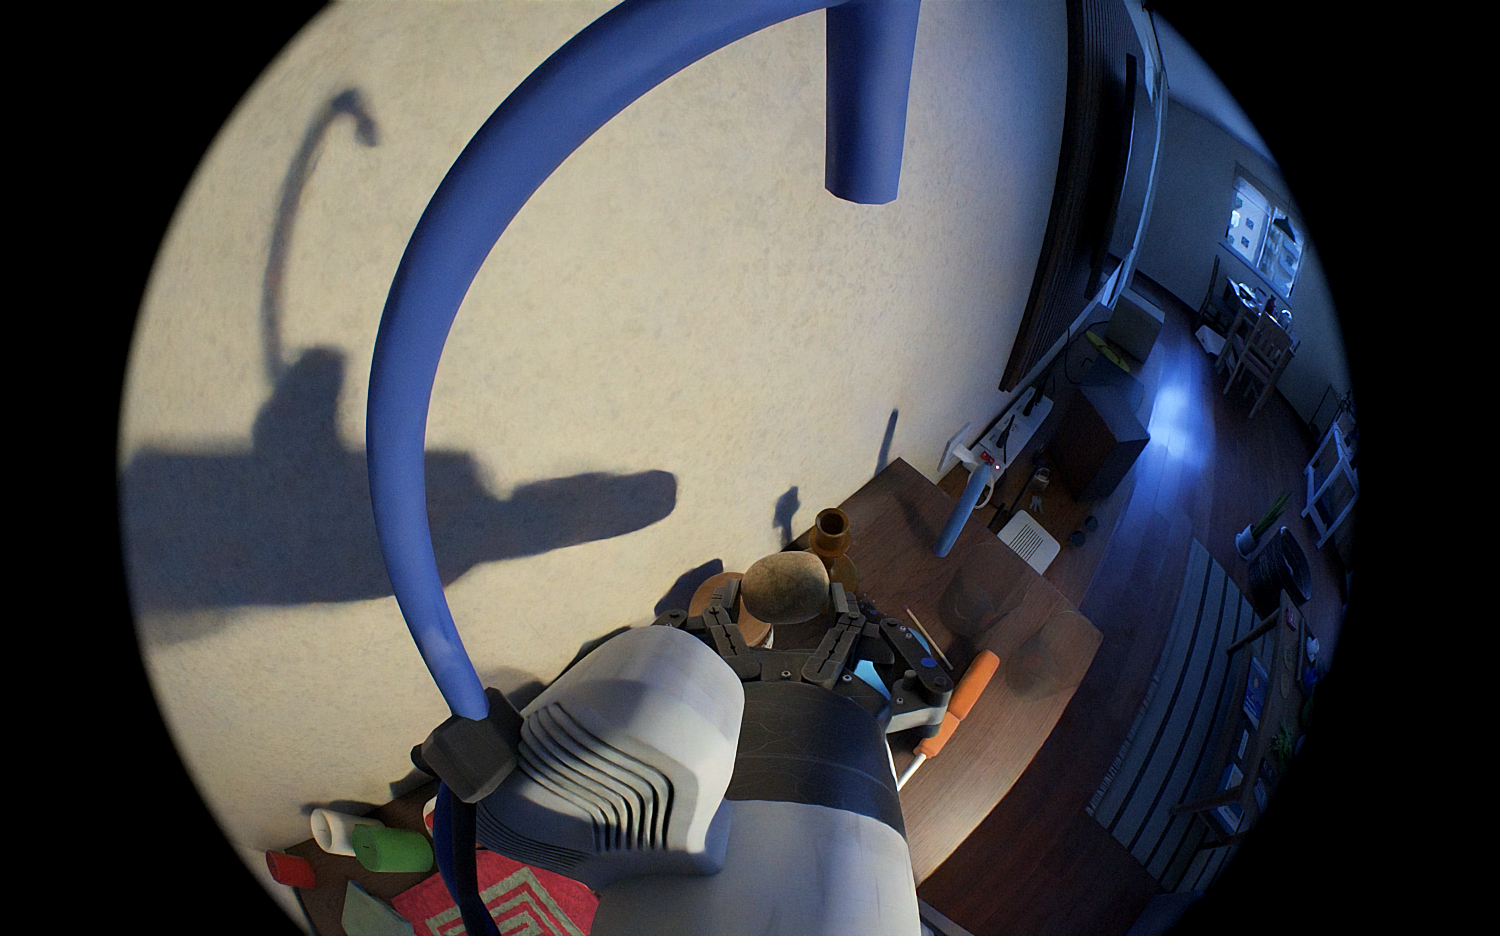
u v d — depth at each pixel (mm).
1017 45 209
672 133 158
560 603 317
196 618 81
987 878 660
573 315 192
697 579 434
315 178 69
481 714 53
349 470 149
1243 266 1583
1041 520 772
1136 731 792
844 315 326
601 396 233
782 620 219
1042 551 692
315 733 188
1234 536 1086
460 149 108
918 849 283
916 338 426
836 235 265
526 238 153
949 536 453
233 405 84
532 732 54
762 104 170
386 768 275
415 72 70
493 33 78
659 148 161
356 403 138
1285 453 1274
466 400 179
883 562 495
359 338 124
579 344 204
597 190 158
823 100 185
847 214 258
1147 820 558
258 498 111
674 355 249
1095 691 935
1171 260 2523
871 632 188
